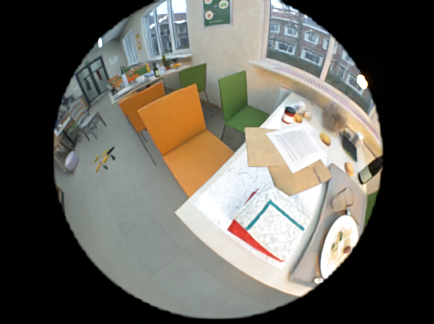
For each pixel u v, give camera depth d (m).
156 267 0.640
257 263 0.226
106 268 0.446
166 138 0.741
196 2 0.579
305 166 0.394
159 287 0.500
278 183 0.367
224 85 0.768
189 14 0.786
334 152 0.438
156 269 0.627
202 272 0.655
